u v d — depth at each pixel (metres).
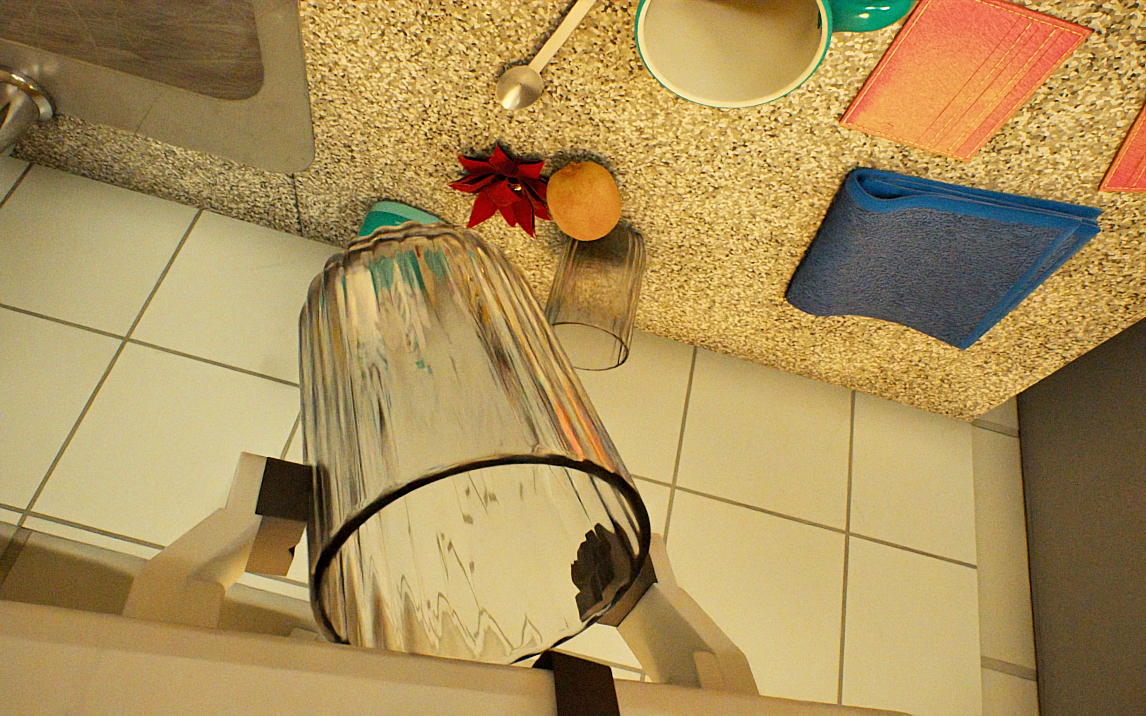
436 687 0.123
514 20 0.460
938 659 0.623
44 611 0.109
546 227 0.619
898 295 0.582
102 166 0.674
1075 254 0.524
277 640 0.120
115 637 0.110
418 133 0.558
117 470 0.583
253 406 0.624
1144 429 0.605
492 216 0.621
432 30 0.479
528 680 0.132
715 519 0.646
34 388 0.600
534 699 0.129
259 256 0.687
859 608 0.631
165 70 0.572
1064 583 0.639
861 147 0.486
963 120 0.448
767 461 0.679
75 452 0.584
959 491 0.697
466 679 0.127
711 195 0.550
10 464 0.572
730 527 0.645
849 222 0.513
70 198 0.682
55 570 0.555
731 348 0.711
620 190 0.565
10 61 0.579
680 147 0.518
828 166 0.505
